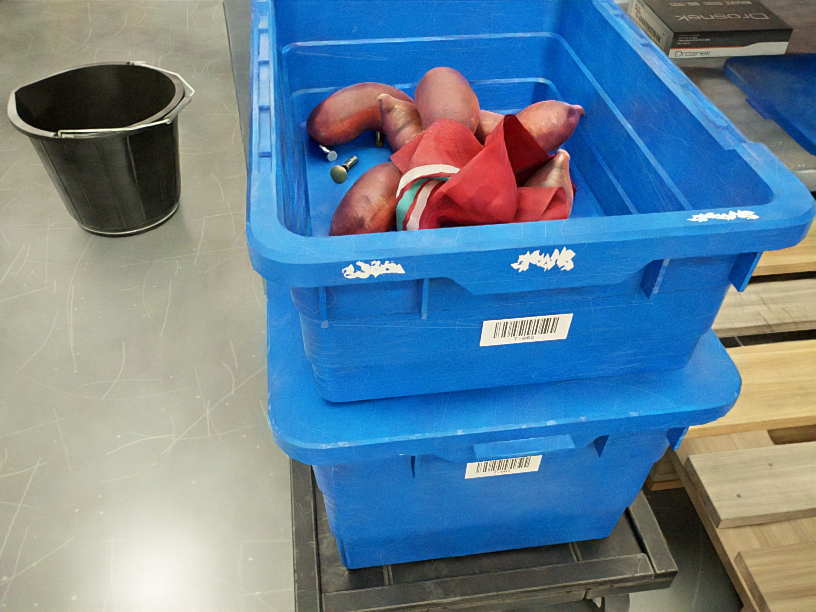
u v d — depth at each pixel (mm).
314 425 657
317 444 642
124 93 1636
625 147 838
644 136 800
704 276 614
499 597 859
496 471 759
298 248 519
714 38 1805
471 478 764
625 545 921
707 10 1892
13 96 1484
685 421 691
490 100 1073
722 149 659
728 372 712
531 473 773
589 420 669
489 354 649
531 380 690
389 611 844
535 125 895
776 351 1152
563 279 557
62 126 1603
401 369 653
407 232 535
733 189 647
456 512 816
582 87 949
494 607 874
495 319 620
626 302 628
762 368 1124
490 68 1048
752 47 1831
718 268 609
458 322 616
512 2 999
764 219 553
